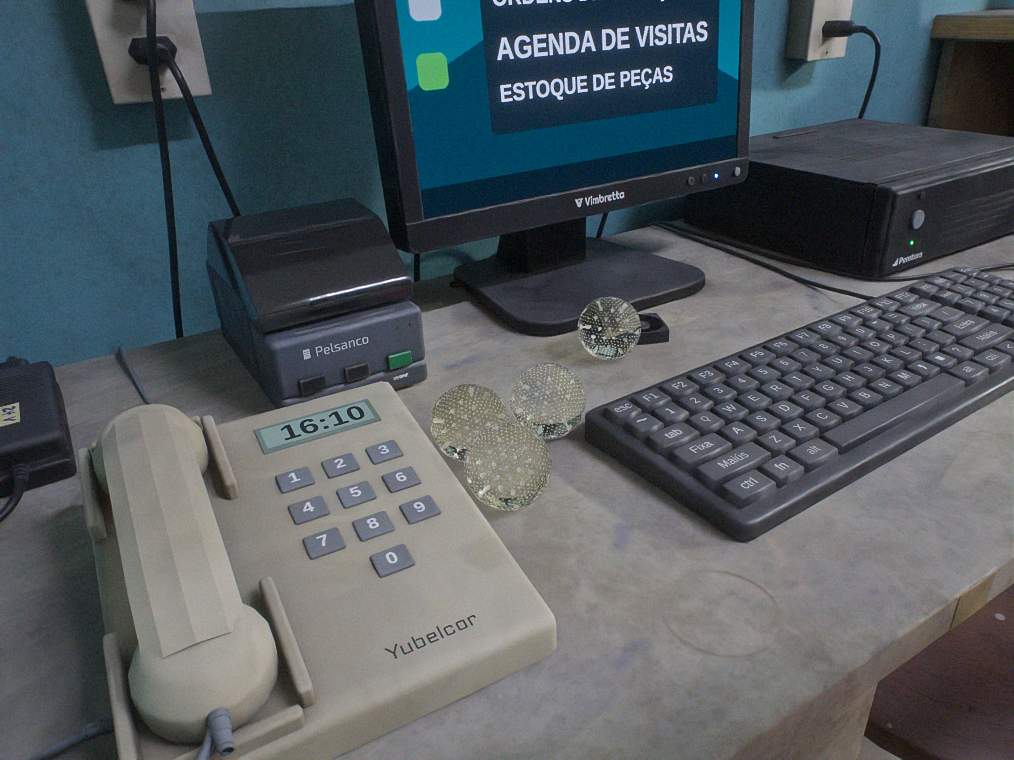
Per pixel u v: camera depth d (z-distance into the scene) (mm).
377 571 335
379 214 775
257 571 334
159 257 678
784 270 751
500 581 334
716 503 398
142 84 588
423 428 506
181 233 681
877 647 327
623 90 642
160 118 556
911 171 720
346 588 328
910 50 1124
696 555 384
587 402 529
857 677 323
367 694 288
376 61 535
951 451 457
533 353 603
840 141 860
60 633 353
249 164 689
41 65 581
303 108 696
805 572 369
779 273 744
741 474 417
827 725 353
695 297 696
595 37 612
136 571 281
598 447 472
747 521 386
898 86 1141
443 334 644
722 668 320
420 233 581
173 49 568
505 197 613
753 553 383
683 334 624
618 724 298
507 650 312
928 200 696
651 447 442
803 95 1039
